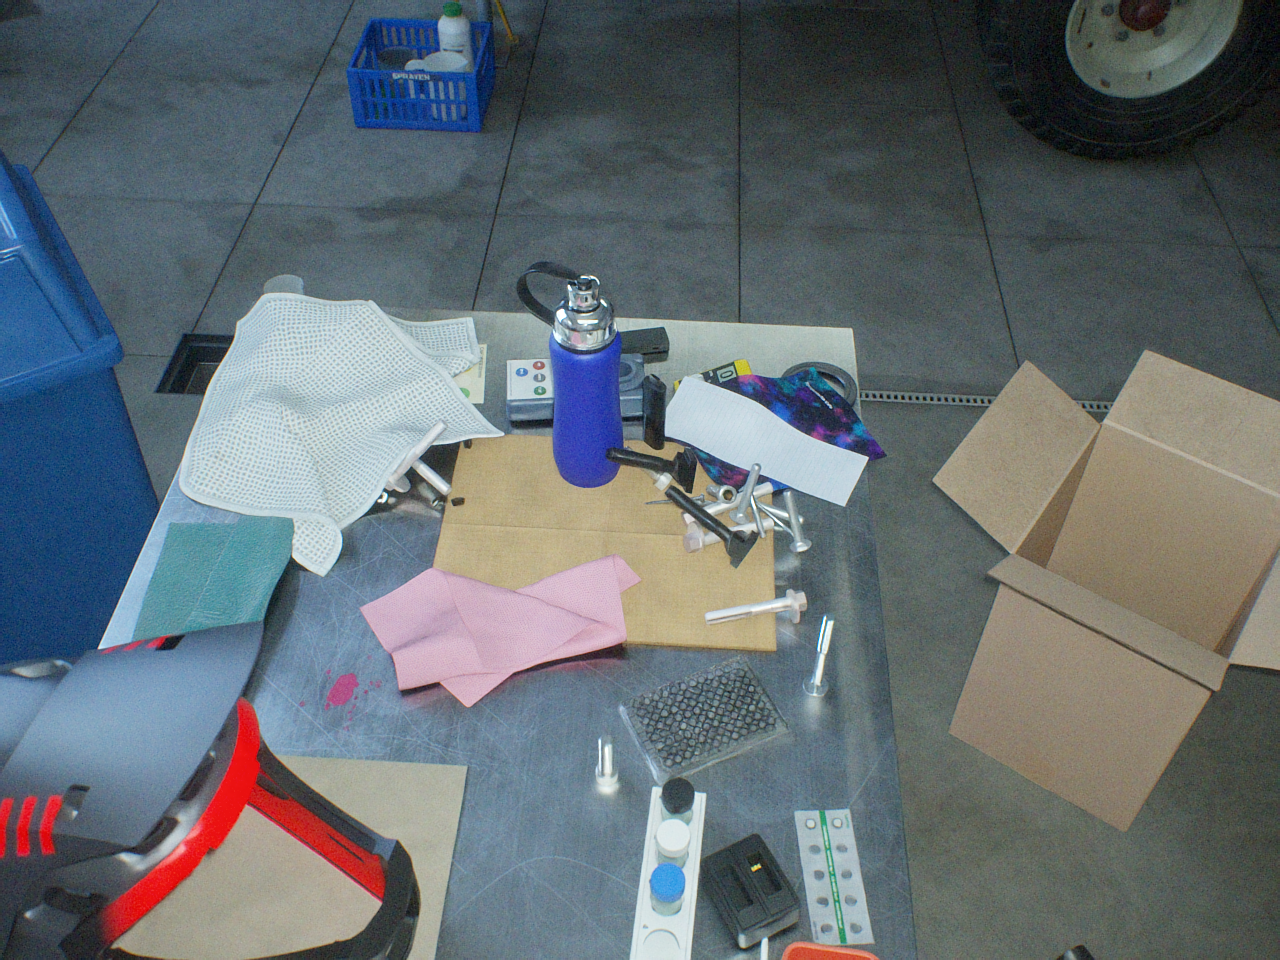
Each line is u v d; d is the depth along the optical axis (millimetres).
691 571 1184
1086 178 3145
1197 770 1948
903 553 2258
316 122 3298
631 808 1013
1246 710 2028
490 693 1090
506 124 3301
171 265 2847
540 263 1123
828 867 978
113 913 761
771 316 2738
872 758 1048
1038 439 1796
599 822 1004
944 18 3763
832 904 957
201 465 1278
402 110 3232
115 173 3114
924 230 2976
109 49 3570
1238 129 3322
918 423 2501
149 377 2575
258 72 3485
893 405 2538
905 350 2661
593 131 3280
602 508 1240
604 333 1126
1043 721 1830
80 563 1784
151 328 2687
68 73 3469
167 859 765
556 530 1219
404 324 1433
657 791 991
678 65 3539
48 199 3030
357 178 3110
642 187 3095
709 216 3008
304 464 1253
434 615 1140
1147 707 1682
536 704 1083
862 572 1192
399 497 1255
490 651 1097
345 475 1269
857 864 980
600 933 939
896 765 1044
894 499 2352
